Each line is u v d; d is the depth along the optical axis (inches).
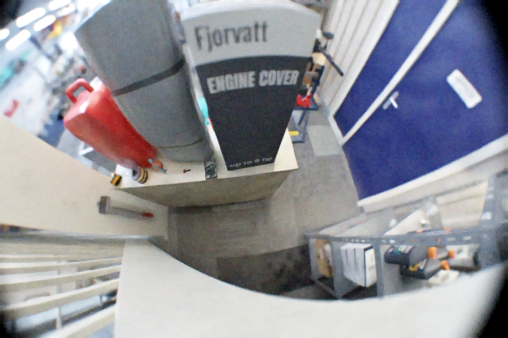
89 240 23.58
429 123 18.28
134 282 8.16
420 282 10.13
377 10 22.63
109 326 21.36
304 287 44.23
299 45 8.09
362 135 51.80
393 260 12.42
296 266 48.49
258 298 7.46
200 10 6.13
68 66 52.31
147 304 5.57
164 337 3.29
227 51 8.15
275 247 52.49
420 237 8.22
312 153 69.16
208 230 56.01
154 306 5.58
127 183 27.03
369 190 49.28
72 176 15.48
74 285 24.61
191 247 52.87
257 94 12.34
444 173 14.29
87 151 38.27
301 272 47.19
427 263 8.15
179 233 55.19
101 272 8.80
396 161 33.38
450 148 12.39
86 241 20.35
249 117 15.13
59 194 11.92
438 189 16.52
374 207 46.09
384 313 2.34
